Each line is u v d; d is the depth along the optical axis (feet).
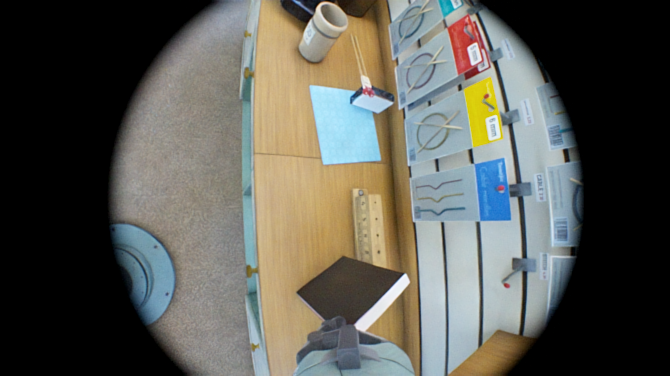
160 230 3.137
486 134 1.099
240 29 4.060
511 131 1.197
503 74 1.176
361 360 0.430
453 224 1.550
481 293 1.376
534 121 1.055
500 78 1.218
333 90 1.795
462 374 0.896
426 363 1.734
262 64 1.497
